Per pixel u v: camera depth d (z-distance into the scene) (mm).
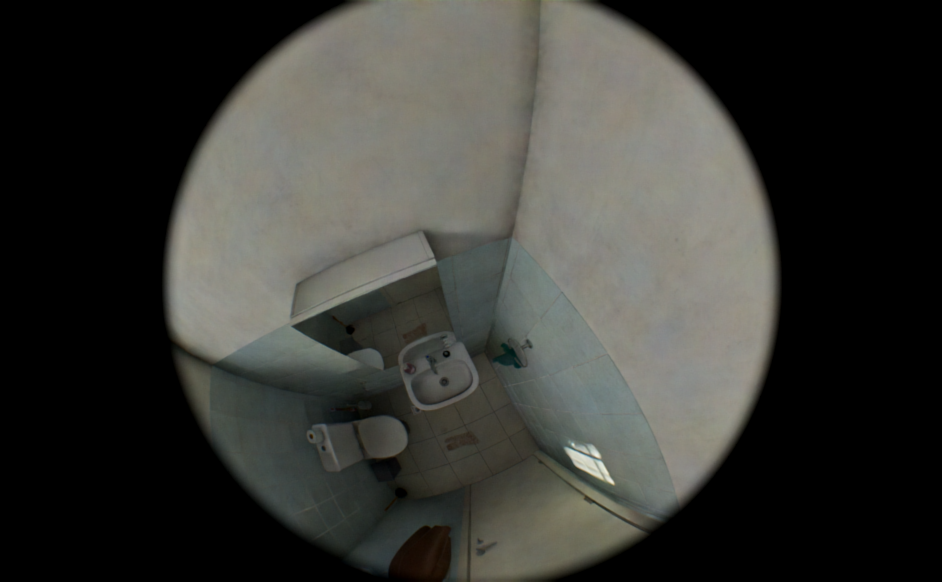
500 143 291
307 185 183
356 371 820
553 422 707
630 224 196
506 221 486
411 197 312
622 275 242
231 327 194
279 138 95
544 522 269
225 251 116
